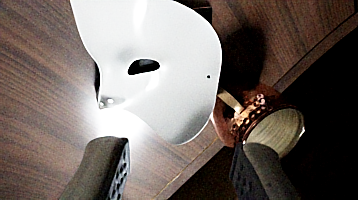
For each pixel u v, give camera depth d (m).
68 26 0.213
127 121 0.286
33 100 0.234
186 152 0.350
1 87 0.219
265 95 0.239
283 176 0.062
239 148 0.073
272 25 0.294
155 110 0.268
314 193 0.374
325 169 0.696
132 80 0.241
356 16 0.336
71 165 0.288
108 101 0.264
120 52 0.227
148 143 0.315
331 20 0.325
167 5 0.211
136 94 0.258
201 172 0.485
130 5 0.208
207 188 0.449
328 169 0.691
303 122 0.249
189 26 0.216
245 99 0.243
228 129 0.248
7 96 0.224
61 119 0.254
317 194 0.371
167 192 0.380
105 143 0.068
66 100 0.246
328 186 0.669
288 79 0.352
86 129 0.271
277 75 0.340
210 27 0.209
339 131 0.731
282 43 0.314
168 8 0.213
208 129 0.343
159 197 0.378
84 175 0.057
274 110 0.222
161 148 0.328
